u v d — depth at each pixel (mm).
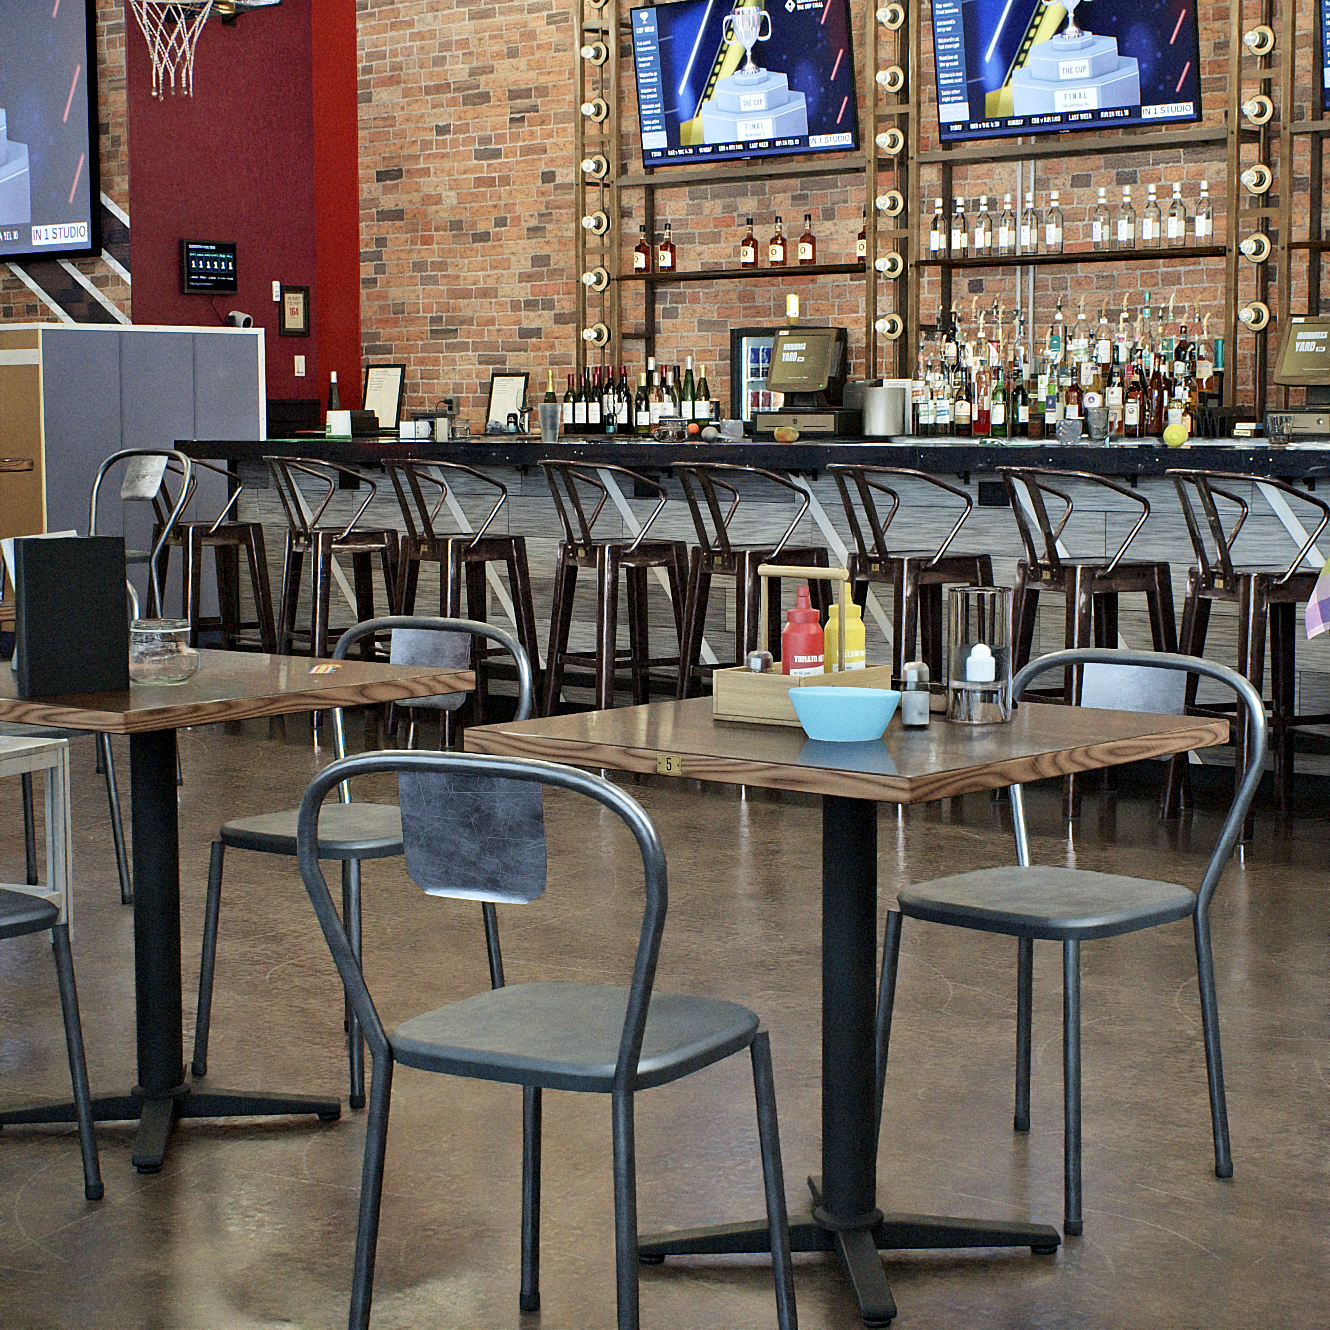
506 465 10230
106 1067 4820
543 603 10154
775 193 13104
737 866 6909
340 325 15271
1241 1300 3542
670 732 3566
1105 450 8169
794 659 3646
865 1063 3676
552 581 10113
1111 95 11426
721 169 12900
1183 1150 4257
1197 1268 3674
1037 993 5400
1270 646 7690
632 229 13746
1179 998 5350
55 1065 4837
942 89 11990
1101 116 11478
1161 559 8343
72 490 12625
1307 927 6073
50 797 5813
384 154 14938
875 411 11851
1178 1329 3432
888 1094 4611
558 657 9230
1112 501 8446
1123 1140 4316
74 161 14549
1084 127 11543
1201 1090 4630
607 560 8946
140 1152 4154
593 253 13523
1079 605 7664
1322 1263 3694
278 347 15199
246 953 5827
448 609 9345
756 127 12731
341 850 4549
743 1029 3194
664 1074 3033
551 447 9731
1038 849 7157
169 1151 4273
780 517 9350
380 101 14928
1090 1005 5290
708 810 7872
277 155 15109
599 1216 3921
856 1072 3671
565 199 14044
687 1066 3073
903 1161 4201
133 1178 4123
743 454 9128
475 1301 3549
